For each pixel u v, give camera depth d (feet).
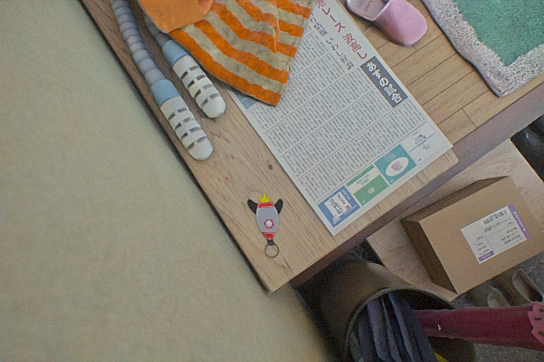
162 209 0.652
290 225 1.169
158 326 0.370
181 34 1.118
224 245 1.015
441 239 2.421
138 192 0.583
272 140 1.199
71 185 0.383
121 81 1.104
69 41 0.786
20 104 0.388
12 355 0.197
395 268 2.763
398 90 1.215
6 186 0.281
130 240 0.437
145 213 0.551
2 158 0.299
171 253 0.549
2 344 0.195
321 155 1.189
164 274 0.471
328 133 1.199
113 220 0.427
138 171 0.659
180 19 1.084
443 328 1.579
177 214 0.732
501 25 2.679
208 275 0.667
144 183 0.647
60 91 0.533
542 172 3.031
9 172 0.296
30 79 0.456
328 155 1.189
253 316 0.804
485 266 2.392
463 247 2.411
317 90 1.220
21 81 0.427
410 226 2.643
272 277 1.148
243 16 1.164
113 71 1.081
